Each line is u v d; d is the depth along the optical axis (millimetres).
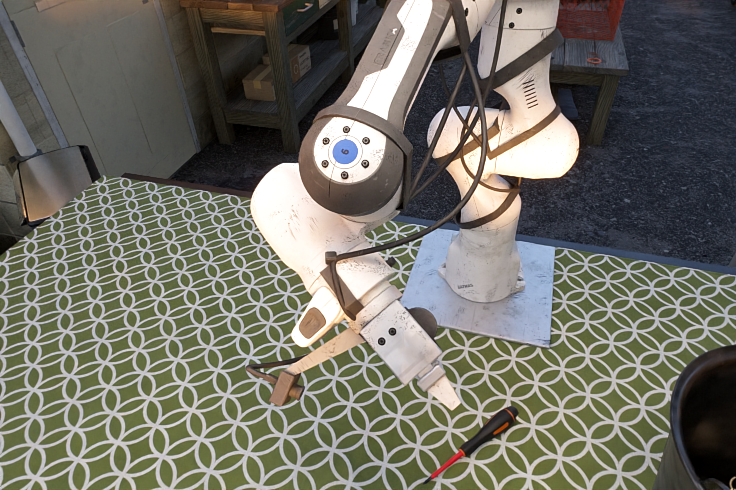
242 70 3665
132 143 2734
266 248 1227
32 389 942
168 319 1063
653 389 898
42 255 1235
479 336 1001
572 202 2772
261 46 3865
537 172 854
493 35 766
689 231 2553
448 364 953
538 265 1137
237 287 1128
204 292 1120
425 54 483
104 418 891
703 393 657
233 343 1008
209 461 825
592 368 936
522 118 809
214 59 3060
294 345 999
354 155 453
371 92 474
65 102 2298
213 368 964
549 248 1179
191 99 3160
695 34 4682
